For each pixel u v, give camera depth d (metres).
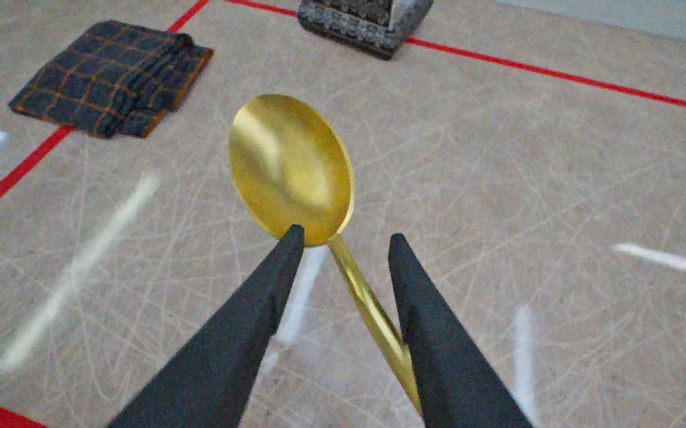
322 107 0.406
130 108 0.363
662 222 0.342
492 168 0.368
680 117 0.439
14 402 0.224
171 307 0.265
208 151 0.356
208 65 0.437
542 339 0.269
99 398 0.229
